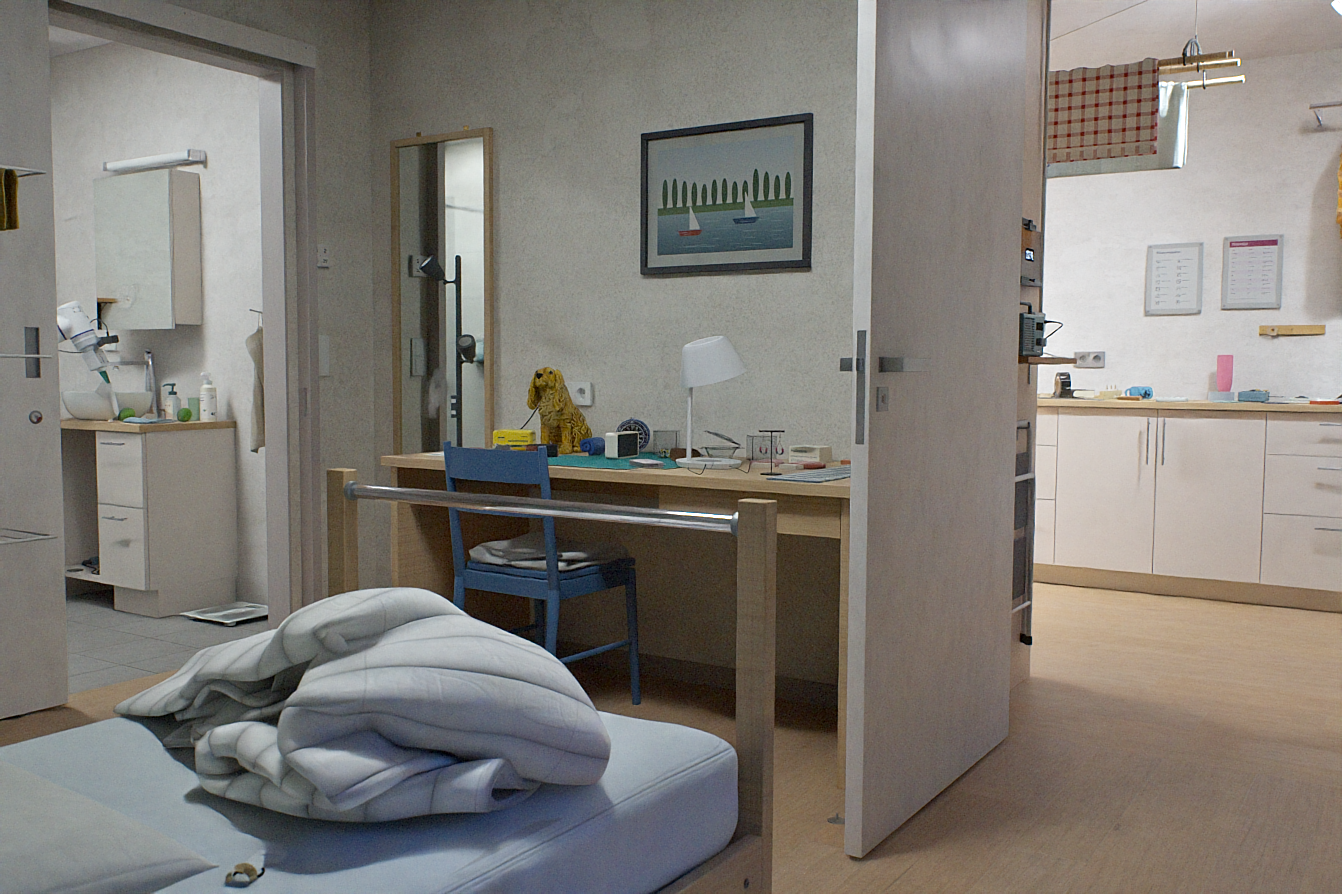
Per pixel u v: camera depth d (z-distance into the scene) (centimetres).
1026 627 388.9
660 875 162.0
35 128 346.5
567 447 387.1
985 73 295.1
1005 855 254.8
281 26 424.2
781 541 372.9
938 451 278.7
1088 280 613.4
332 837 140.6
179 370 535.0
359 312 460.4
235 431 515.9
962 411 291.5
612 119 398.9
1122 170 479.1
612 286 402.7
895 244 251.8
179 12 382.1
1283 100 560.5
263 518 509.0
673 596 396.2
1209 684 395.1
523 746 145.7
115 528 492.0
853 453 246.5
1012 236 318.9
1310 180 556.3
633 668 365.6
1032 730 343.4
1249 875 245.4
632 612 363.7
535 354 422.6
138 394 514.5
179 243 512.8
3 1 337.4
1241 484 526.6
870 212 241.5
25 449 348.1
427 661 145.1
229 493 514.7
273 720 165.7
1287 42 537.9
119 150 550.4
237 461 516.3
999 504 319.4
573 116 407.7
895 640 261.3
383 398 465.4
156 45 389.1
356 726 142.2
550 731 147.1
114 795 153.9
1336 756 321.8
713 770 173.8
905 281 257.3
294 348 435.1
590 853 149.1
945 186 275.1
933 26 264.6
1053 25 513.5
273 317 434.0
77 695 373.9
